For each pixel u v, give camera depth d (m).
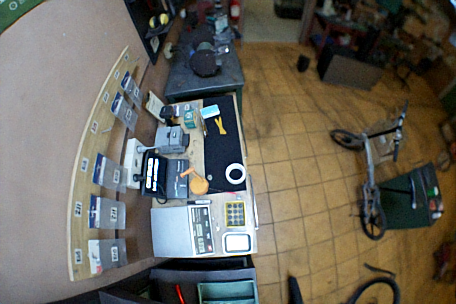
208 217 0.729
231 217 0.745
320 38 2.337
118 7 0.458
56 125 0.268
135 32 0.665
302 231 1.466
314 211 1.543
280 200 1.624
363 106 2.124
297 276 1.260
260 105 2.156
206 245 0.662
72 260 0.220
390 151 1.267
